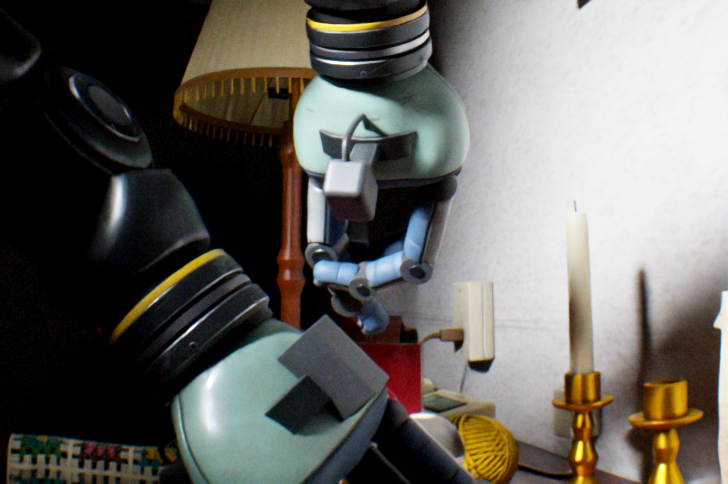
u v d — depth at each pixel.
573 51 0.847
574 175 0.810
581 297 0.570
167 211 0.240
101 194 0.238
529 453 0.724
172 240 0.235
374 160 0.327
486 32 1.120
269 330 0.235
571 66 0.848
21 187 0.232
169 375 0.212
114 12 2.858
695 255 0.581
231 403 0.206
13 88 0.237
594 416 0.669
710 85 0.596
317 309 1.813
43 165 0.232
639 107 0.701
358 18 0.331
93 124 0.245
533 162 0.916
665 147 0.649
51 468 0.946
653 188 0.659
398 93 0.342
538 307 0.848
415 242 0.363
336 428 0.213
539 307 0.845
